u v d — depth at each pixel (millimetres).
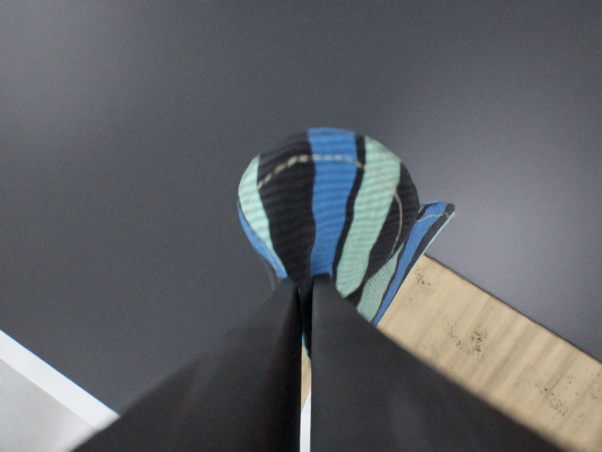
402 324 472
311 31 480
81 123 533
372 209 102
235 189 506
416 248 180
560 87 443
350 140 95
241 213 102
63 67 532
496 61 451
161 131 517
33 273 558
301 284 92
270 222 92
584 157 443
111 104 525
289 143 94
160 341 534
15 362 574
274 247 92
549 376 450
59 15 529
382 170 99
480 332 459
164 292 529
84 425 1434
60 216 546
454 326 463
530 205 454
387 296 146
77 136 535
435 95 463
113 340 545
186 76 507
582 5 435
